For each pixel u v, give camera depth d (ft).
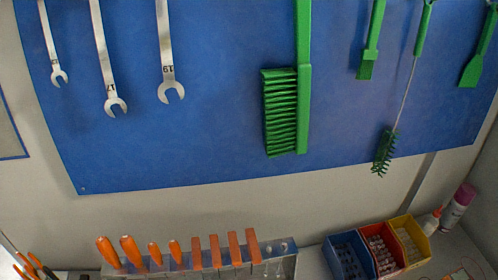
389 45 1.450
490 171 2.285
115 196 1.732
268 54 1.353
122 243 1.493
